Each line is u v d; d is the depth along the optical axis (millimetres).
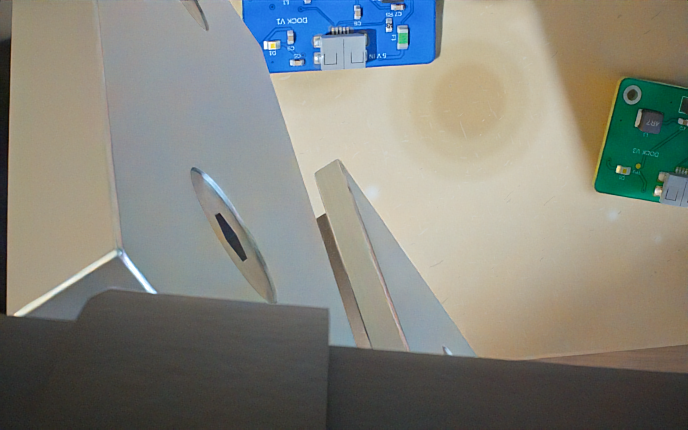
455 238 285
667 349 306
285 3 267
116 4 123
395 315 170
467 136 282
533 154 285
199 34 153
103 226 89
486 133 282
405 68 277
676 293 297
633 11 283
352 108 276
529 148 285
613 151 286
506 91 281
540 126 284
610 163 287
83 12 116
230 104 147
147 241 92
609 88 285
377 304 173
